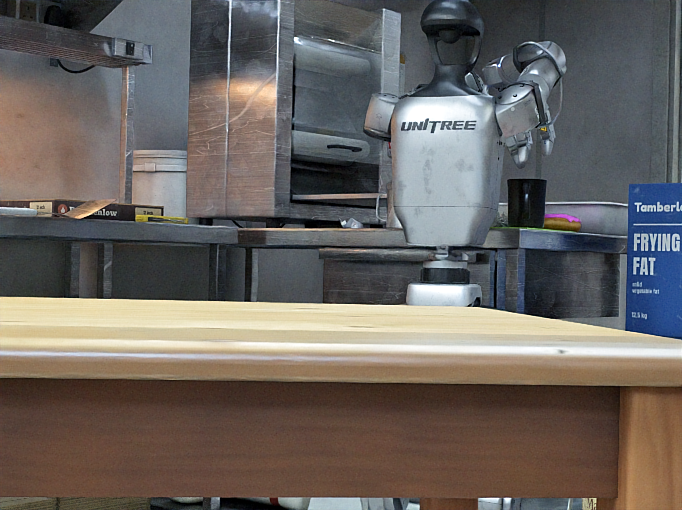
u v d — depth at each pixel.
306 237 2.871
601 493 0.618
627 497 0.606
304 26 3.185
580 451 0.617
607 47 4.434
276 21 3.050
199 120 3.218
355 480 0.603
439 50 4.691
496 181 2.359
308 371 0.578
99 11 3.182
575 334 0.723
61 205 2.718
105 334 0.611
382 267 2.741
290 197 3.339
